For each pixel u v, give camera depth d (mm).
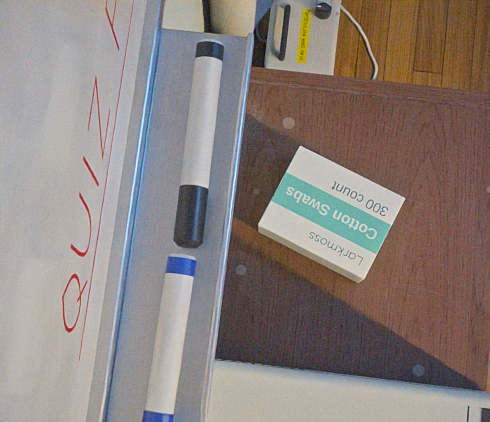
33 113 332
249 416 733
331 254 863
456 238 914
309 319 903
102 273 510
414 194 922
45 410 408
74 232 425
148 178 548
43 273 375
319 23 1569
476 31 1783
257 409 734
